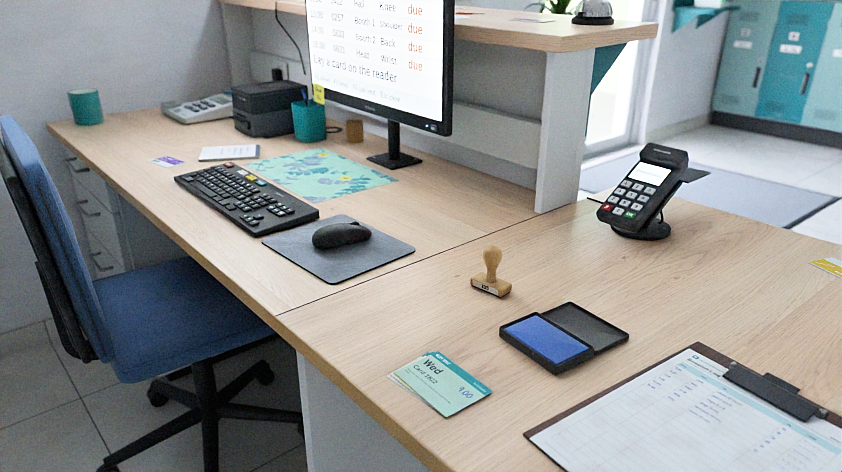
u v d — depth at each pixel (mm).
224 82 2257
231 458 1654
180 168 1525
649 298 959
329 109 1974
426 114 1322
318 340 855
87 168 1748
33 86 1891
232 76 2228
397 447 1204
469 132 1456
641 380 769
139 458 1658
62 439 1725
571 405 734
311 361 851
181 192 1375
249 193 1308
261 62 2170
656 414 714
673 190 1141
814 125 4205
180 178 1419
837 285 999
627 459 651
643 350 835
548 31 1160
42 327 2120
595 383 771
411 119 1368
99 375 1977
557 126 1205
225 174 1416
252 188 1333
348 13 1439
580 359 802
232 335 1377
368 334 868
